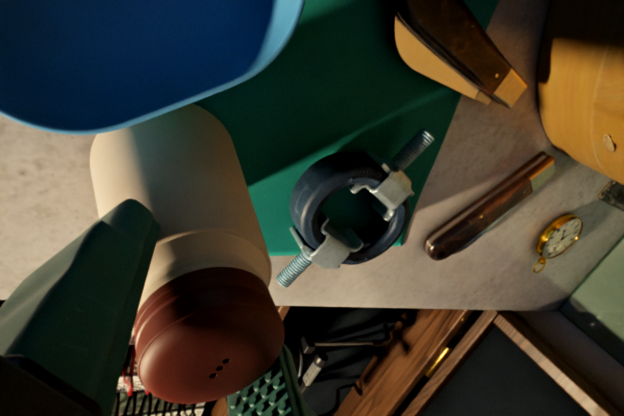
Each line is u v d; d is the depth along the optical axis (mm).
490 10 205
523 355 428
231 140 179
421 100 220
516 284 391
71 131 114
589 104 221
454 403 484
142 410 392
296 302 275
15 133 153
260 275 116
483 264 345
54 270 67
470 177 274
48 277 67
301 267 230
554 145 288
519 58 231
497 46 220
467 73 205
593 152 247
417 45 190
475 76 207
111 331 59
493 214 284
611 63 199
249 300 99
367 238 243
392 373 518
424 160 246
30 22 127
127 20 138
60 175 168
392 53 197
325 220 210
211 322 93
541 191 317
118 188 129
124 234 84
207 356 98
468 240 290
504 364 442
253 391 114
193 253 109
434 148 243
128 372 356
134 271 76
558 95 238
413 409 507
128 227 89
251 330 99
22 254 180
